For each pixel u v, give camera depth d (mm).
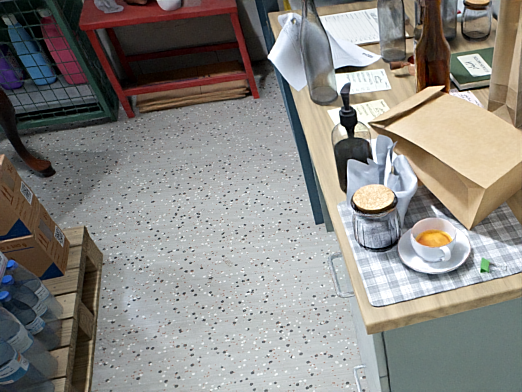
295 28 1158
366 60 1267
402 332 836
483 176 816
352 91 1175
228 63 2771
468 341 917
